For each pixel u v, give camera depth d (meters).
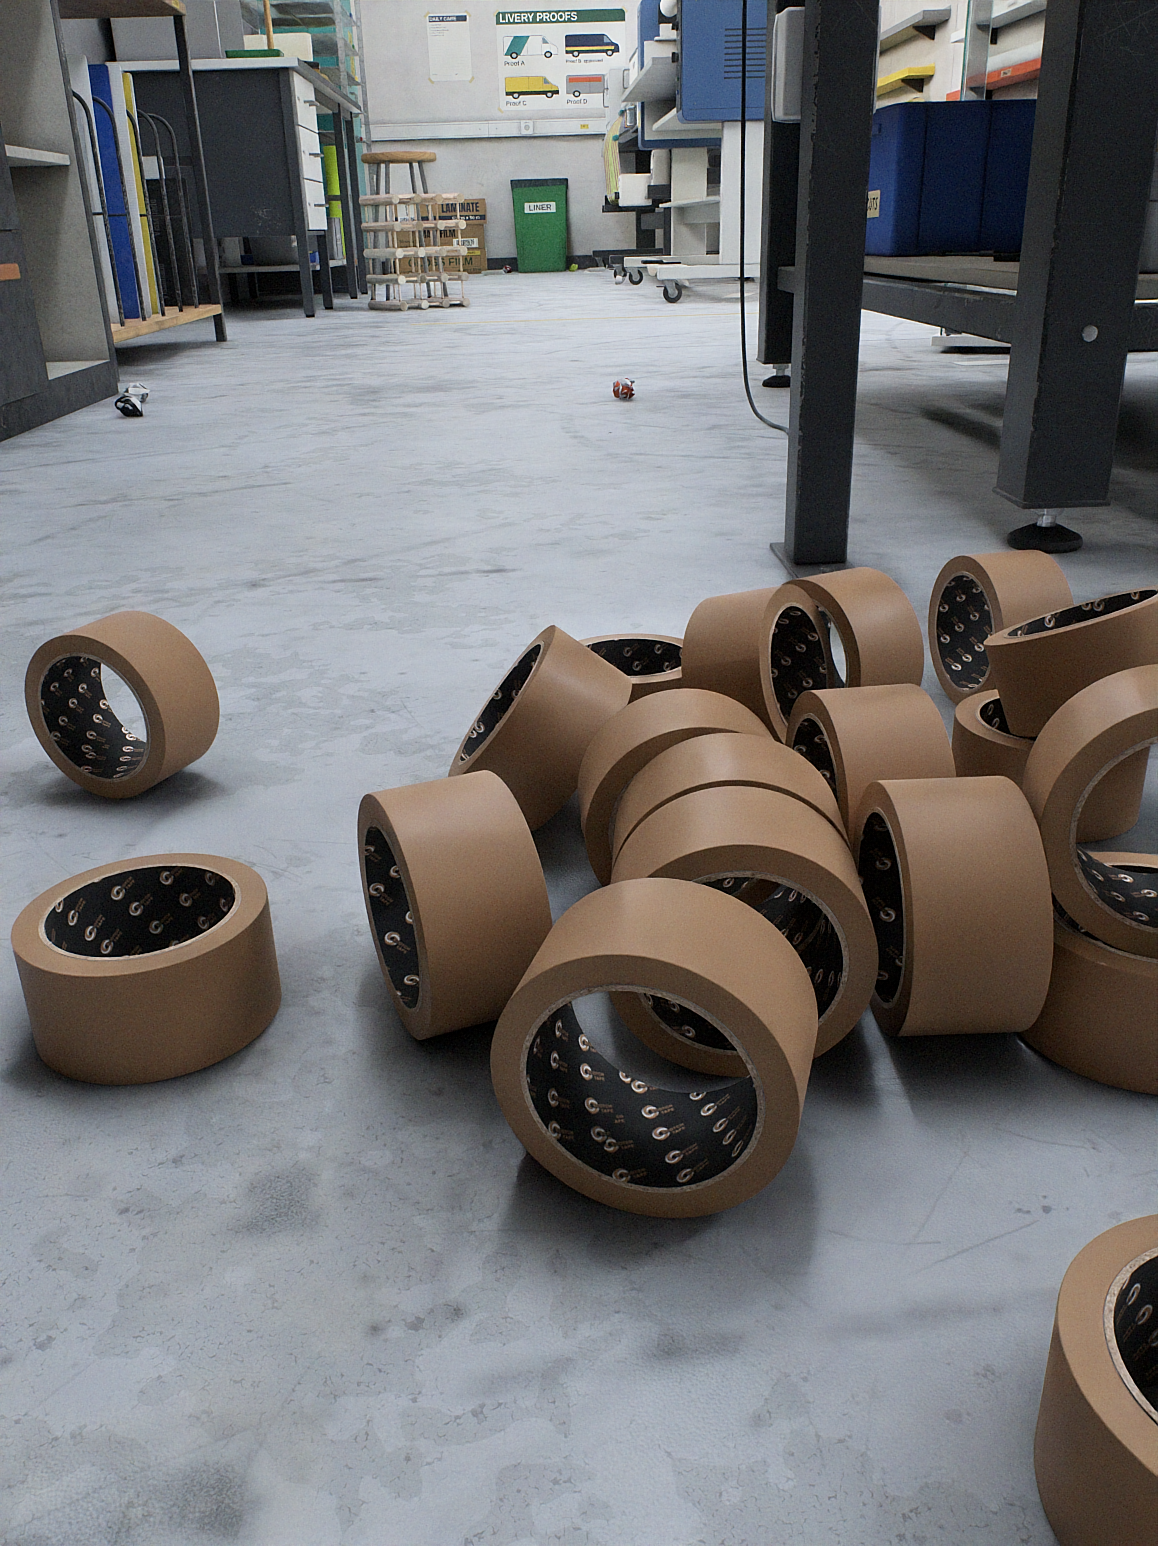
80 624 1.072
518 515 1.427
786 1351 0.362
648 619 1.037
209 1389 0.356
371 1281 0.391
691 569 1.182
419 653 0.971
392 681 0.912
